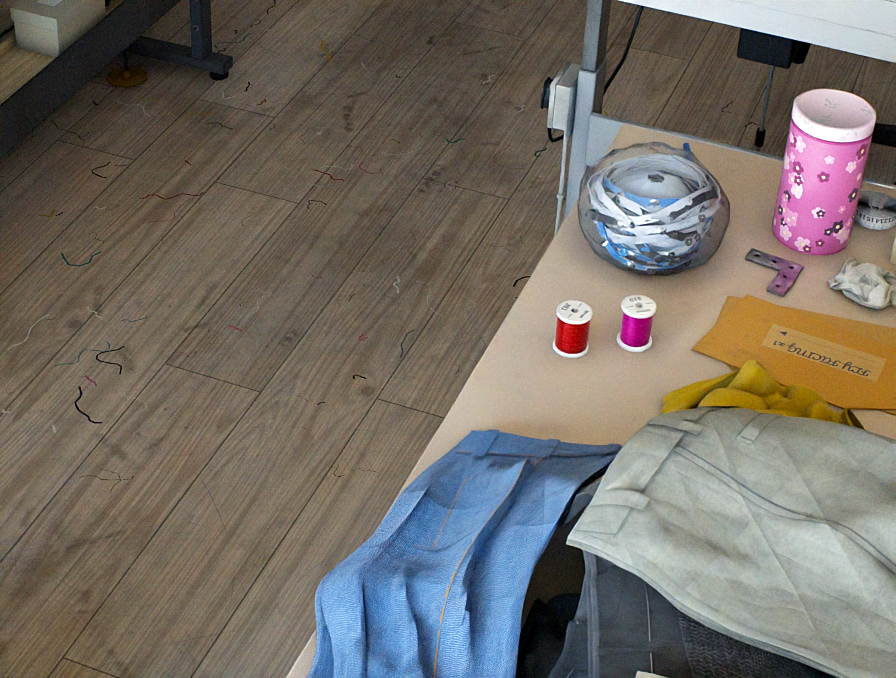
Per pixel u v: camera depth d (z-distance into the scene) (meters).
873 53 2.438
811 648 1.143
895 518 1.211
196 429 2.830
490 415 1.614
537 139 3.598
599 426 1.608
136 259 3.199
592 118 2.904
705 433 1.285
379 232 3.303
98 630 2.471
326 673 1.331
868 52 2.440
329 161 3.495
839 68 3.910
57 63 3.140
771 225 1.888
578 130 2.946
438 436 1.587
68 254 3.203
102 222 3.290
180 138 3.542
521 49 3.905
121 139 3.530
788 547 1.212
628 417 1.620
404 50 3.877
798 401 1.595
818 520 1.213
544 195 3.430
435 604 1.328
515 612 1.270
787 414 1.583
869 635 1.155
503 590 1.296
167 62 3.791
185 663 2.430
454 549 1.382
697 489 1.247
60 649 2.438
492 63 3.847
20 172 3.417
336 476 2.757
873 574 1.188
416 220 3.340
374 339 3.041
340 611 1.367
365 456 2.797
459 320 3.095
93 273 3.159
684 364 1.687
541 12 4.055
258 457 2.784
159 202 3.352
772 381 1.602
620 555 1.217
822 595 1.187
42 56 3.188
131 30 3.377
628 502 1.240
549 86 2.918
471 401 1.629
